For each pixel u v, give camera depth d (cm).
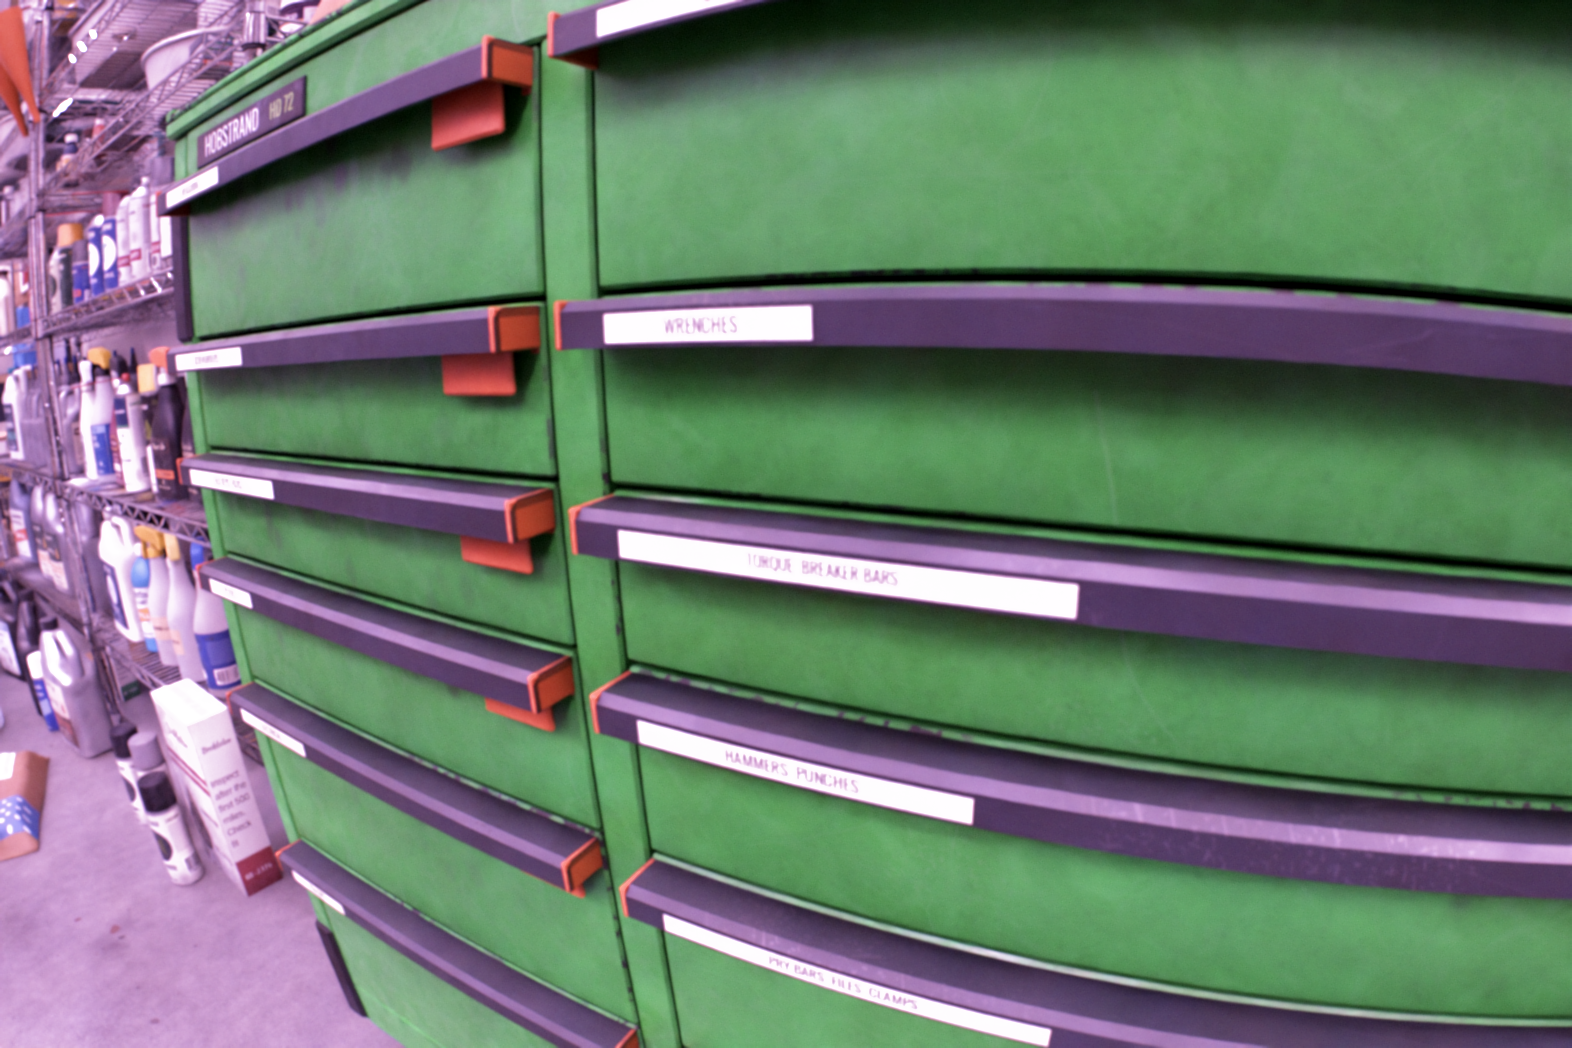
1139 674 27.6
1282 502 24.2
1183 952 28.8
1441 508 21.8
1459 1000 23.6
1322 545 23.9
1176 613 23.8
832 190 28.7
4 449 347.3
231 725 107.6
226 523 55.5
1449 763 22.9
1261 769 26.2
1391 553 23.0
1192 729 27.1
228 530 55.6
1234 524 25.1
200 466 50.4
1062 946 31.2
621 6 27.4
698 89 30.1
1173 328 22.1
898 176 27.5
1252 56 21.4
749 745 32.2
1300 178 21.8
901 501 30.2
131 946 91.3
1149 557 25.4
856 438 30.5
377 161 39.1
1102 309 22.9
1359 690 24.1
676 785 38.6
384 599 47.2
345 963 67.1
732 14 28.7
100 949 88.7
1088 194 24.9
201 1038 78.4
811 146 28.6
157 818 104.7
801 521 31.0
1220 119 22.4
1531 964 22.0
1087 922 30.5
